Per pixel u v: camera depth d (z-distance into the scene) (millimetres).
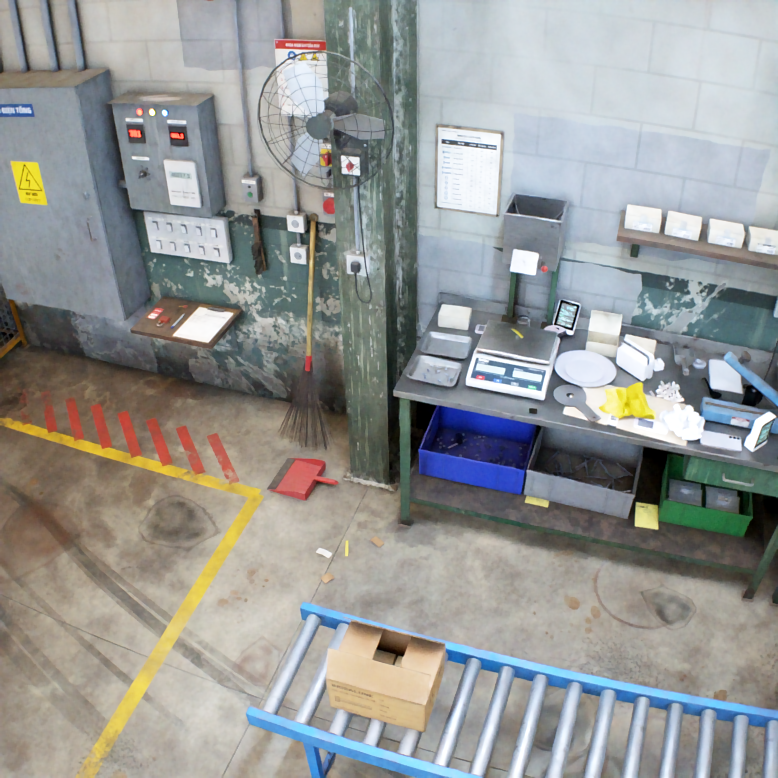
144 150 3487
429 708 2169
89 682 2954
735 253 2783
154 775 2640
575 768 2652
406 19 2868
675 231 2871
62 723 2792
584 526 3348
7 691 2889
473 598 3304
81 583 3366
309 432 4174
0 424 4252
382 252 3039
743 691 2850
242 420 4259
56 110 3354
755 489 2851
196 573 3427
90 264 3879
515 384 3068
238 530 3632
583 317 3416
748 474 2821
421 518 3679
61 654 3056
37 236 3890
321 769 2359
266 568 3452
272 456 4031
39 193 3702
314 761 2290
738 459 2771
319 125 2428
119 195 3768
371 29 2505
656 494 3482
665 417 2947
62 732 2759
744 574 3326
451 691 2945
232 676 3005
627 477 3552
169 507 3749
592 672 2983
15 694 2881
